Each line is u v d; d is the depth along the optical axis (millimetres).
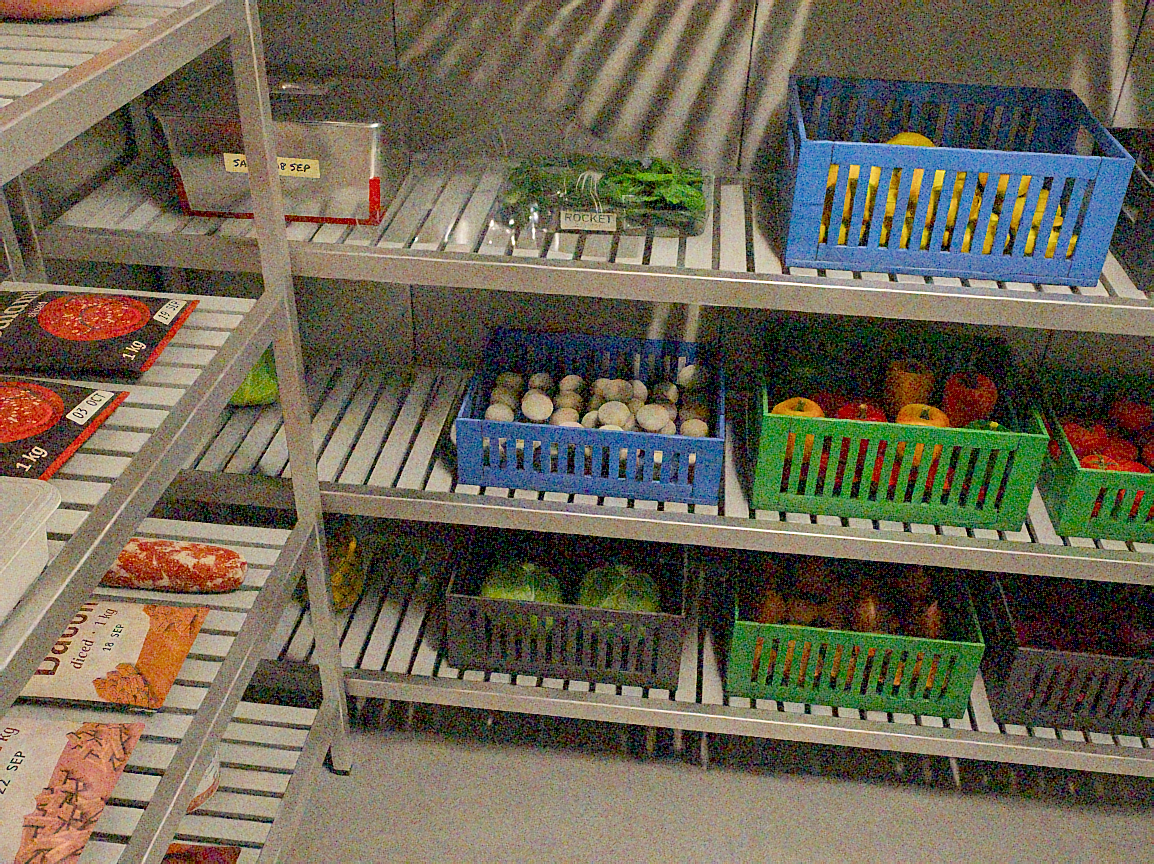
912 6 1635
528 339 1909
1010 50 1652
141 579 1524
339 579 2008
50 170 1666
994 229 1460
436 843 1887
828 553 1661
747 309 1931
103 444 1163
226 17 1218
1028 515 1700
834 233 1440
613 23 1696
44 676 1350
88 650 1378
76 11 1086
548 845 1888
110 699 1340
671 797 1977
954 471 1699
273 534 1651
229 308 1426
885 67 1686
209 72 1632
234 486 1722
